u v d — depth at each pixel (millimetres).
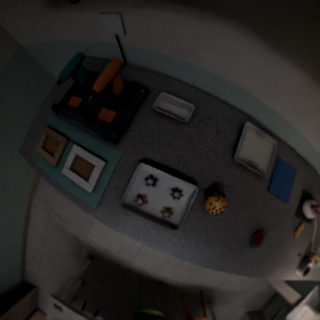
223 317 1004
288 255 351
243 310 1001
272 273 344
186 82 456
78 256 1211
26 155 440
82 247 1228
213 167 414
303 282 735
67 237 1243
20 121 832
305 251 342
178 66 392
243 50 221
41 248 1218
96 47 423
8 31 299
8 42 356
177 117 434
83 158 424
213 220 393
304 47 111
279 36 132
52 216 1277
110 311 1079
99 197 410
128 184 415
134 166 421
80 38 378
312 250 332
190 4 165
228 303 1054
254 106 378
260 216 387
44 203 1299
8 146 785
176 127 433
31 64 652
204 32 228
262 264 357
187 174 414
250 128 423
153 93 451
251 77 282
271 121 384
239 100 397
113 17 241
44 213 1282
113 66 300
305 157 396
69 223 1265
